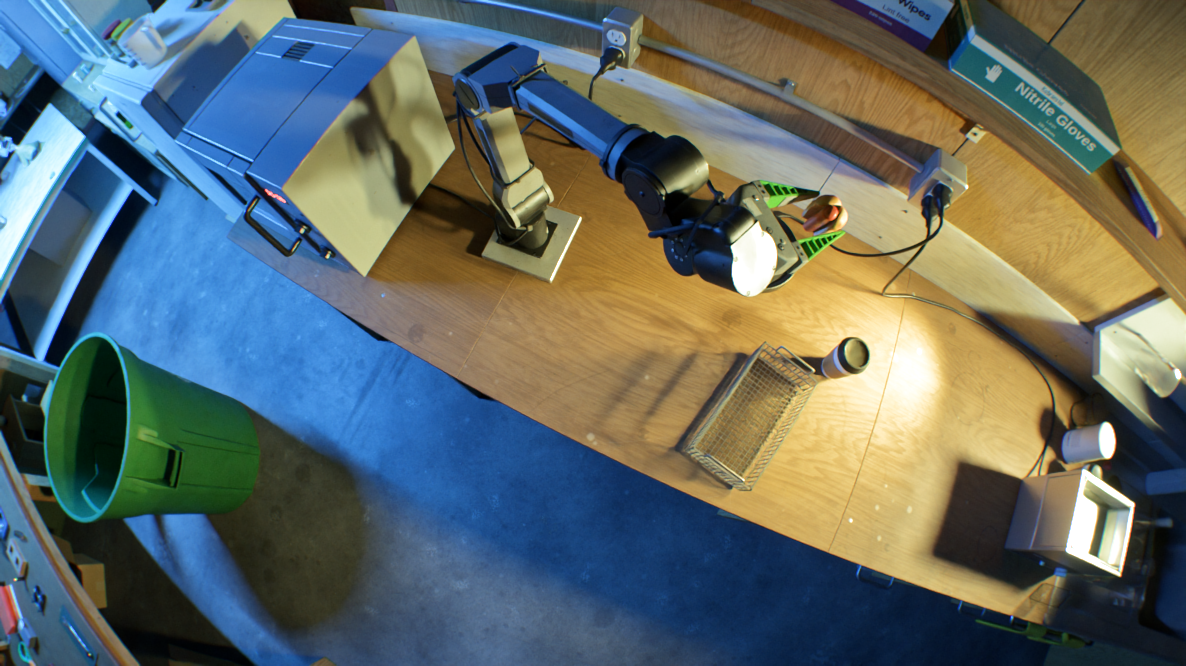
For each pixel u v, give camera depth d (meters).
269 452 1.655
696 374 0.851
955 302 0.898
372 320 0.880
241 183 0.649
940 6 0.327
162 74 0.669
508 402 0.835
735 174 0.977
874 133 0.697
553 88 0.458
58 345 1.776
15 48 1.377
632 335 0.873
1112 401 0.773
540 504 1.626
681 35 0.724
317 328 1.819
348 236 0.786
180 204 2.048
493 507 1.620
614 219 0.945
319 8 1.121
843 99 0.674
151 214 2.040
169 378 1.237
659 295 0.896
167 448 1.091
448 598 1.511
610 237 0.933
